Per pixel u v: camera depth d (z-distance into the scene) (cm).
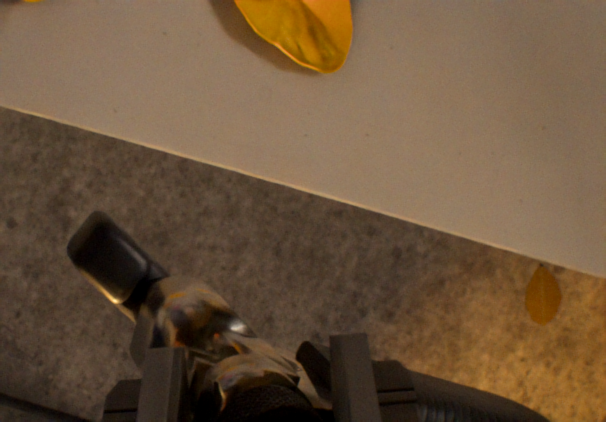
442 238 140.0
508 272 141.5
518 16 62.3
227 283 140.6
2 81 62.3
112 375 143.2
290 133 63.6
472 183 64.7
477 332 143.4
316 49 62.0
